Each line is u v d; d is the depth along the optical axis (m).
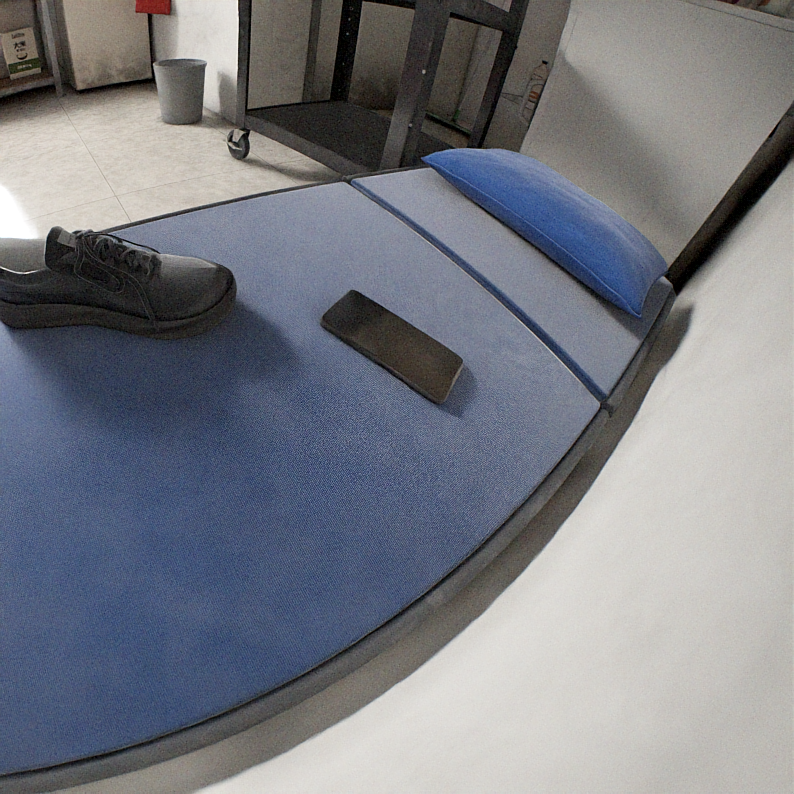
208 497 0.268
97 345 0.374
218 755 0.182
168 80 1.530
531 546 0.239
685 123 0.381
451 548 0.219
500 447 0.268
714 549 0.061
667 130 0.424
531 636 0.122
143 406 0.325
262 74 1.490
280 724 0.199
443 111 1.999
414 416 0.301
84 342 0.378
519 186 0.459
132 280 0.349
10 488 0.274
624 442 0.247
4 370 0.356
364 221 0.517
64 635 0.200
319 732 0.160
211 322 0.362
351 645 0.189
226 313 0.369
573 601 0.120
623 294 0.325
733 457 0.084
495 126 1.472
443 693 0.130
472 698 0.109
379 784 0.086
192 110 1.650
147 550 0.242
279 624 0.202
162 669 0.185
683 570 0.069
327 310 0.395
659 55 0.374
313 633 0.195
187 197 1.170
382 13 1.491
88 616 0.209
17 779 0.130
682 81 0.352
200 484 0.275
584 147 0.642
